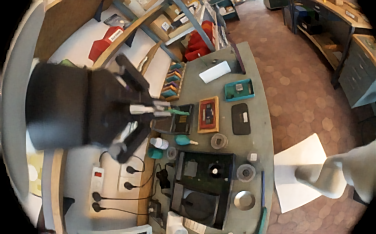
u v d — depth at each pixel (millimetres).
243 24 2187
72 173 246
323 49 748
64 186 193
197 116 578
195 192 369
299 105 973
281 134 999
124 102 107
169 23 790
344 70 432
